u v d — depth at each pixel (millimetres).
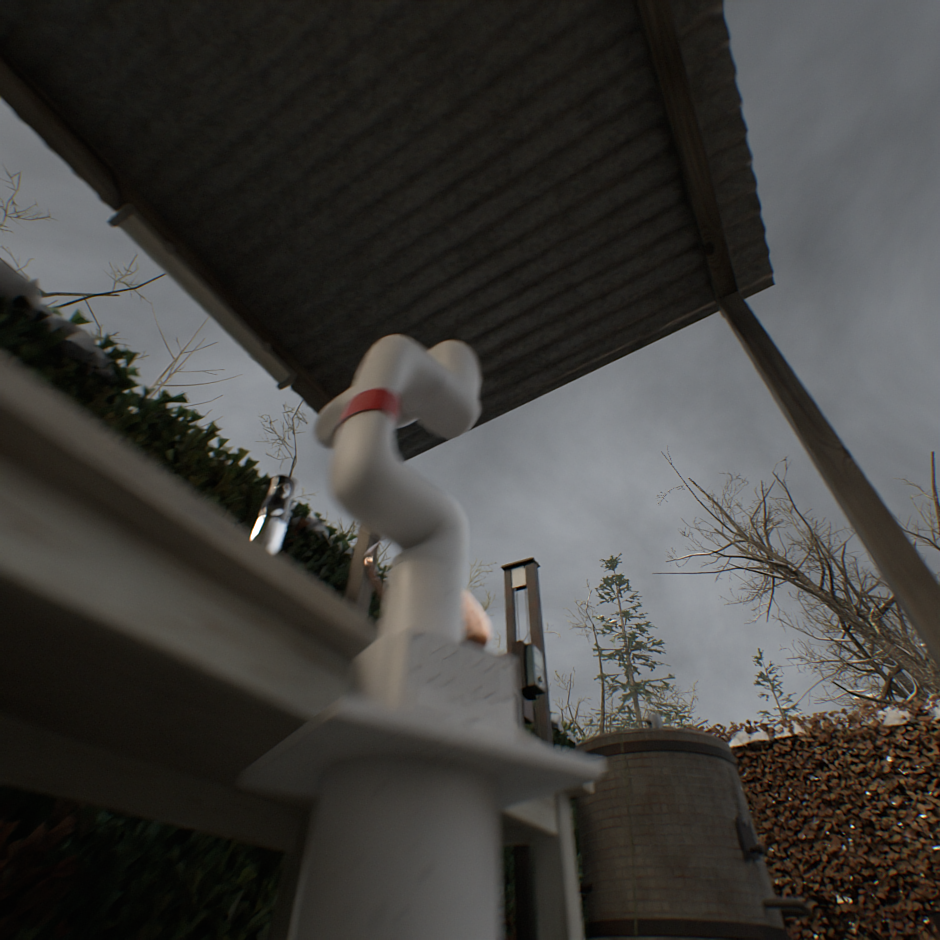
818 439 1194
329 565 1926
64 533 382
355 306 1695
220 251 1574
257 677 483
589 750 1824
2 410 345
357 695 429
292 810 1152
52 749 823
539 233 1574
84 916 993
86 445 376
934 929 2555
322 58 1260
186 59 1257
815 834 3069
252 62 1261
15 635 589
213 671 449
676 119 1317
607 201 1511
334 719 327
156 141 1368
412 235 1549
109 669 647
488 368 1874
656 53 1225
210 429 1637
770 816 3137
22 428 356
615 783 1699
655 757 1692
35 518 369
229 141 1368
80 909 1003
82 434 376
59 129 1280
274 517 952
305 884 356
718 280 1612
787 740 3311
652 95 1347
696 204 1458
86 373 1378
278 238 1553
